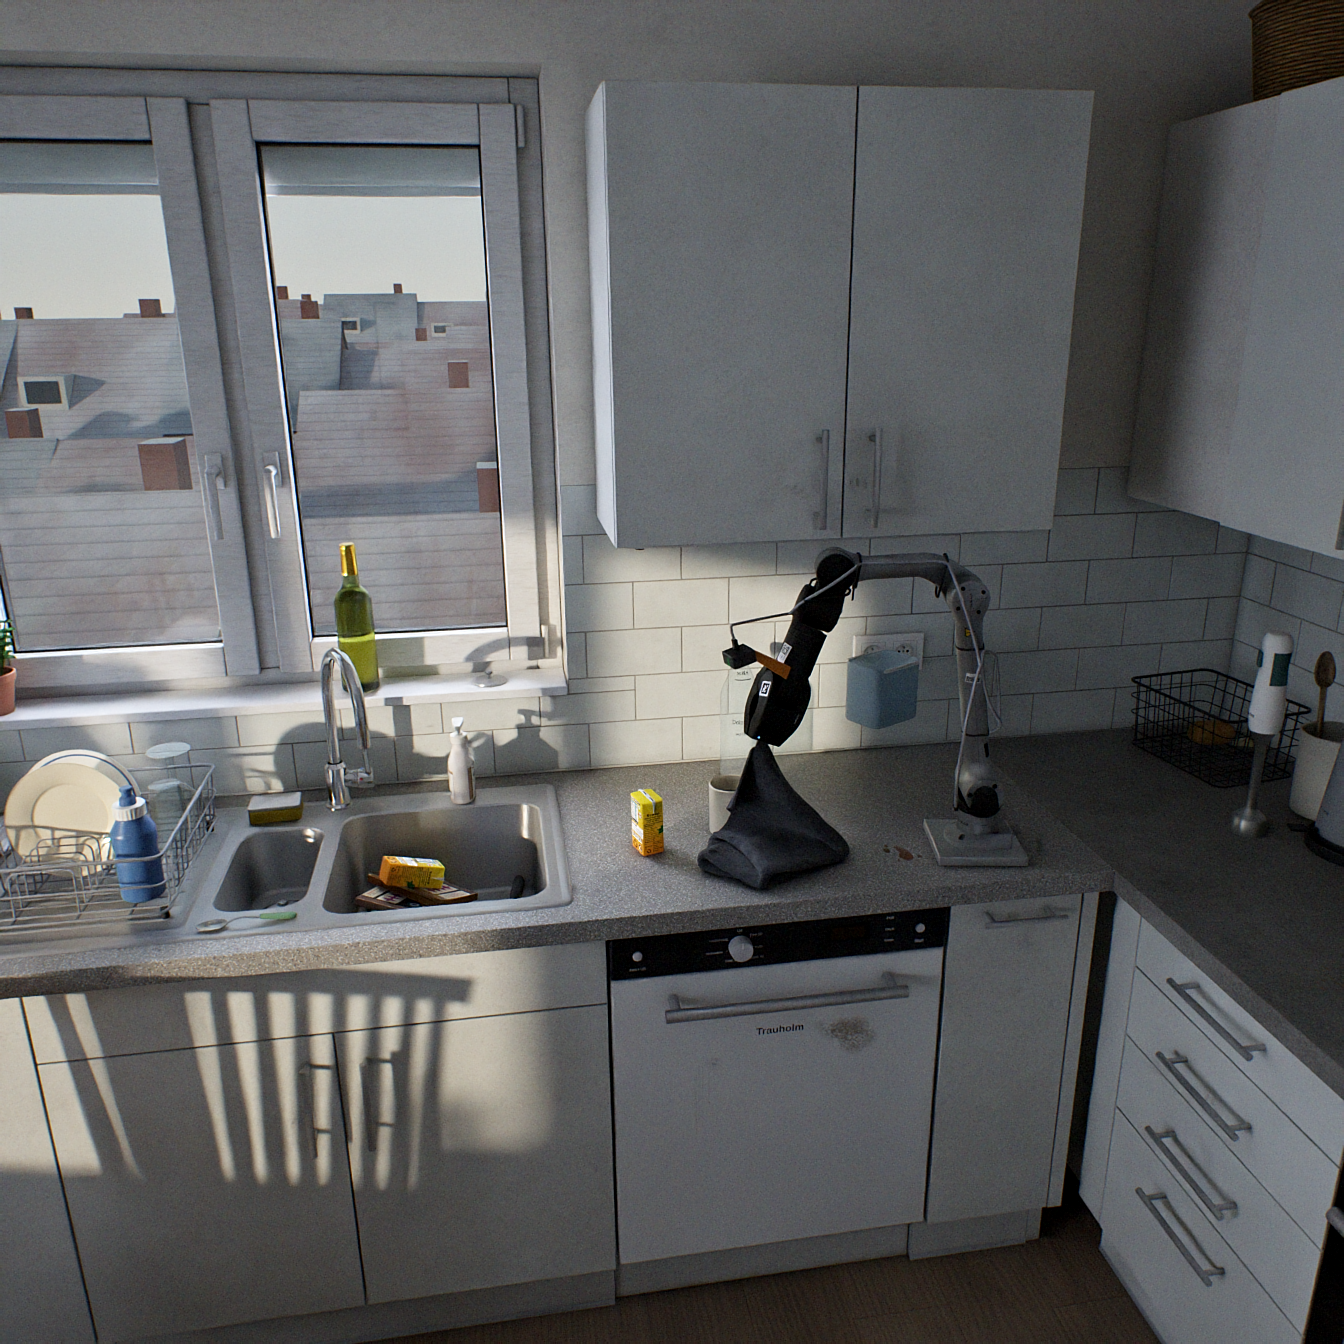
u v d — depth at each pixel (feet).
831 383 6.140
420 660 7.674
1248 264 6.433
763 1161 6.675
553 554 7.670
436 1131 6.224
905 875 6.260
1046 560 7.873
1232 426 6.656
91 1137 5.876
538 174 6.927
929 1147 6.921
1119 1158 6.743
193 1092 5.896
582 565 7.325
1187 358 7.041
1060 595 7.971
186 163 6.533
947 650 7.954
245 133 6.537
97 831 6.197
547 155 6.544
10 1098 5.731
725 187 5.738
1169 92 7.032
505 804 7.216
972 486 6.460
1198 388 6.951
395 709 7.406
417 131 6.684
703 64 6.535
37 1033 5.647
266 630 7.501
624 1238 6.676
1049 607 7.986
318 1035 5.920
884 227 5.932
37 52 6.011
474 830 7.222
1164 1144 6.046
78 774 6.096
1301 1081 5.120
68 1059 5.719
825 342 6.066
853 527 6.415
